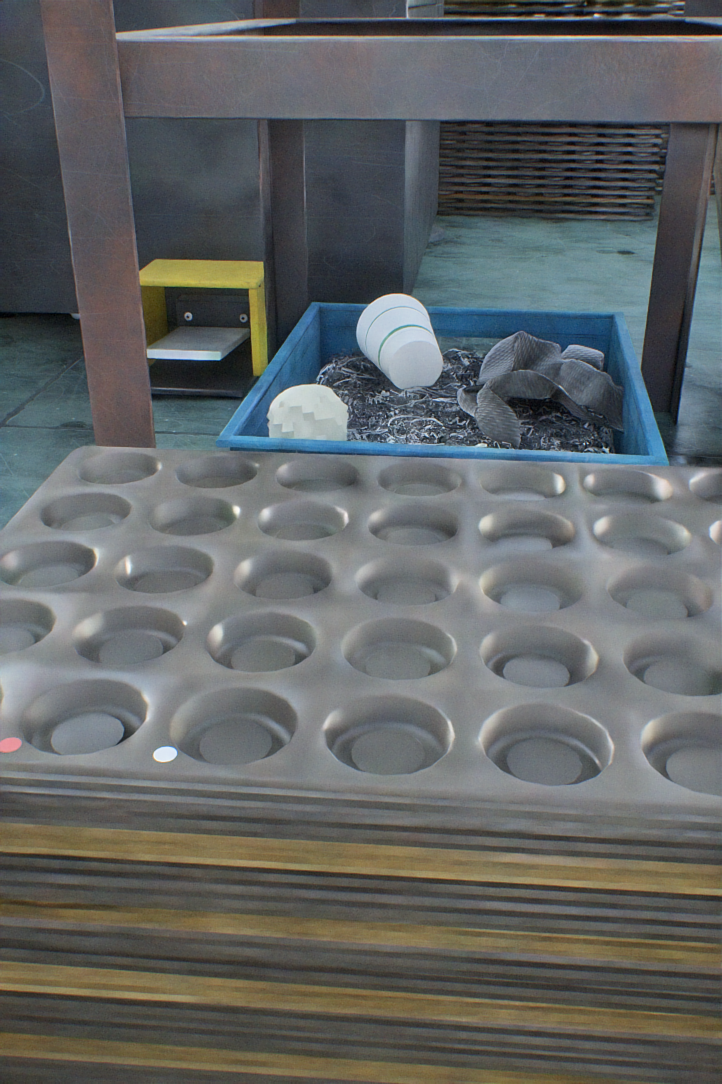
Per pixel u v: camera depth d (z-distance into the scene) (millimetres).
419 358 987
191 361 1293
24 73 1238
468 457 768
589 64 544
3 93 1252
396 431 913
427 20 984
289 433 826
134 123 1248
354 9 1164
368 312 1042
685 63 538
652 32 995
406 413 957
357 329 1054
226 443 791
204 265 1265
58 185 1293
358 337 1057
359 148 1230
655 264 1093
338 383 1032
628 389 923
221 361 1293
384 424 933
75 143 596
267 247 1116
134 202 1291
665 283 1100
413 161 1354
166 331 1329
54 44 573
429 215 1755
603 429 970
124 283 629
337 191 1255
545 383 903
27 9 1206
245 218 1283
